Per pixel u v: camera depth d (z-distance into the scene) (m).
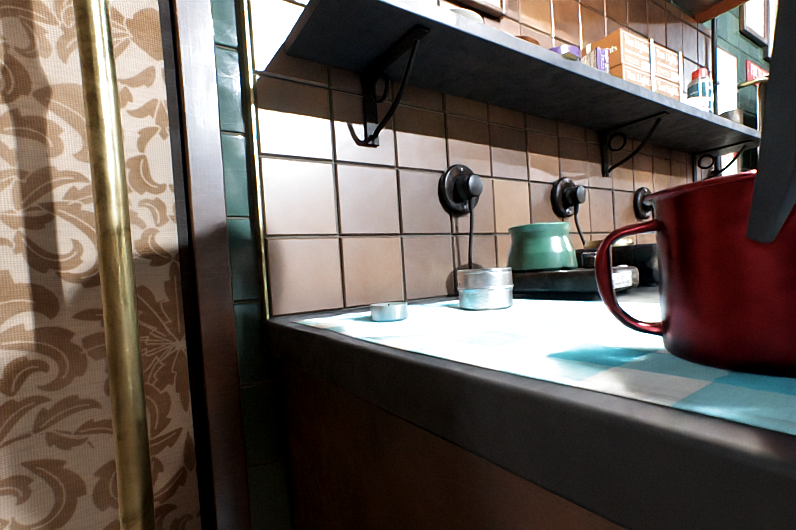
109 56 0.292
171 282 0.452
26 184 0.386
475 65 0.560
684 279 0.177
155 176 0.445
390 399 0.251
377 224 0.576
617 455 0.132
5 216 0.378
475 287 0.437
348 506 0.365
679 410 0.132
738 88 1.398
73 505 0.403
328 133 0.536
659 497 0.122
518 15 0.759
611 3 0.936
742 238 0.157
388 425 0.294
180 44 0.451
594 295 0.475
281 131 0.502
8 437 0.378
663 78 0.847
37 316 0.389
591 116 0.796
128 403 0.293
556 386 0.165
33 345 0.387
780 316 0.151
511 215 0.735
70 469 0.402
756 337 0.156
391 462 0.295
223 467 0.470
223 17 0.481
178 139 0.458
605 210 0.913
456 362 0.218
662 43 1.075
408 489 0.278
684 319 0.179
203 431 0.469
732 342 0.162
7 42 0.382
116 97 0.296
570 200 0.795
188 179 0.455
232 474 0.475
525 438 0.164
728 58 1.334
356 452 0.343
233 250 0.484
